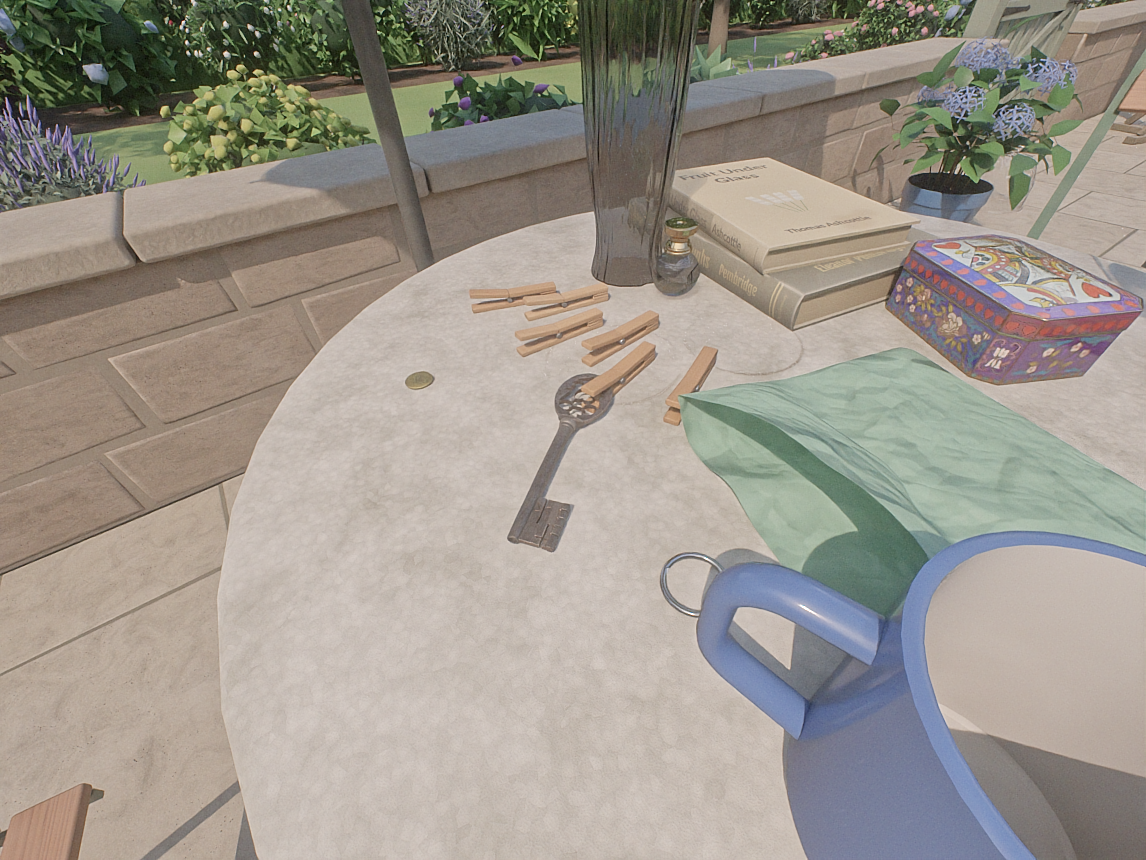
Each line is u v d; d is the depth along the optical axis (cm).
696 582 20.7
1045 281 27.8
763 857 14.1
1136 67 76.1
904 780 8.8
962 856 7.7
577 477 25.4
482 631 19.5
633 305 38.6
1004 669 13.8
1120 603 10.8
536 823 15.0
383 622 20.0
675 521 23.0
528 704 17.5
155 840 71.9
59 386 95.4
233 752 17.0
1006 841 7.0
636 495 24.3
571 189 137.6
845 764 11.0
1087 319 26.2
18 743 82.4
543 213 136.6
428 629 19.7
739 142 165.1
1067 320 26.1
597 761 16.1
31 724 84.5
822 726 12.6
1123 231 211.1
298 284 110.0
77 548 112.1
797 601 11.0
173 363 104.3
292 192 98.9
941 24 374.7
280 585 21.5
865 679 10.5
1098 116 359.4
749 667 14.9
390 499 24.9
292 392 32.2
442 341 36.0
